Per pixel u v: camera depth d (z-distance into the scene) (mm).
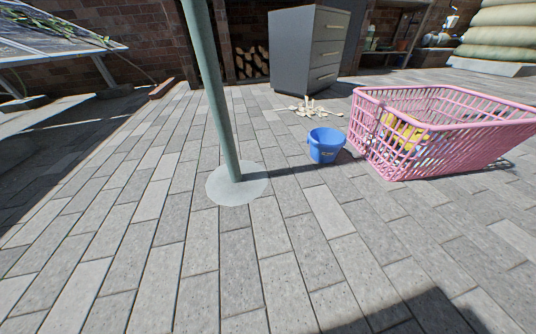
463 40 2437
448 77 1967
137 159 759
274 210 513
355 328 294
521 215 452
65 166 740
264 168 671
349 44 1774
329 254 404
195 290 353
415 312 305
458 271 354
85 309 324
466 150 496
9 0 1239
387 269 369
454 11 2364
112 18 1621
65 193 599
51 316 314
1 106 1481
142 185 619
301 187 585
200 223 485
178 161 741
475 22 2250
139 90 1892
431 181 579
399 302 320
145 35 1784
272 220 487
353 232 450
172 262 400
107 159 774
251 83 1827
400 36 2455
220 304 336
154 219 505
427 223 452
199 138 888
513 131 450
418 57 2451
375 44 2349
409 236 426
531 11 1757
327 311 317
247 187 586
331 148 595
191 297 343
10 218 513
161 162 732
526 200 492
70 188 620
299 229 461
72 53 1068
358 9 1563
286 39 1118
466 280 339
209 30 306
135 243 440
